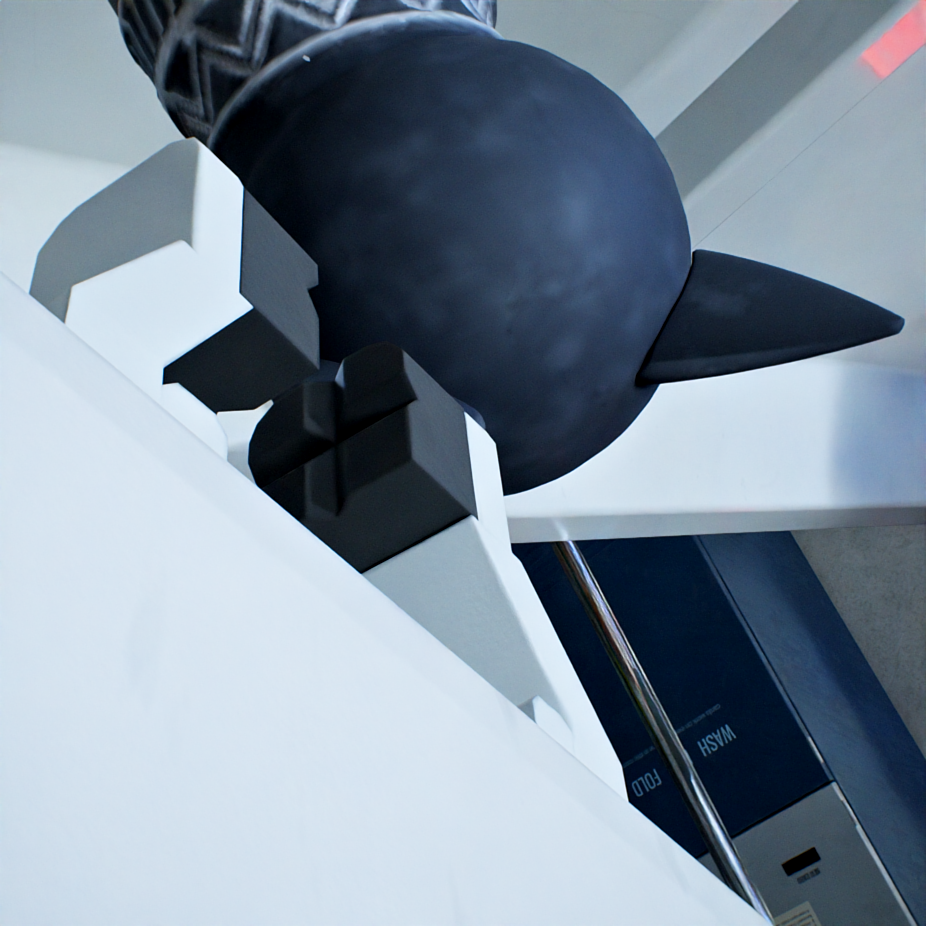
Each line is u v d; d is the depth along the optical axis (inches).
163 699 2.50
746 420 33.98
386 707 3.11
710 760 115.59
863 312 7.67
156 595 2.62
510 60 7.86
